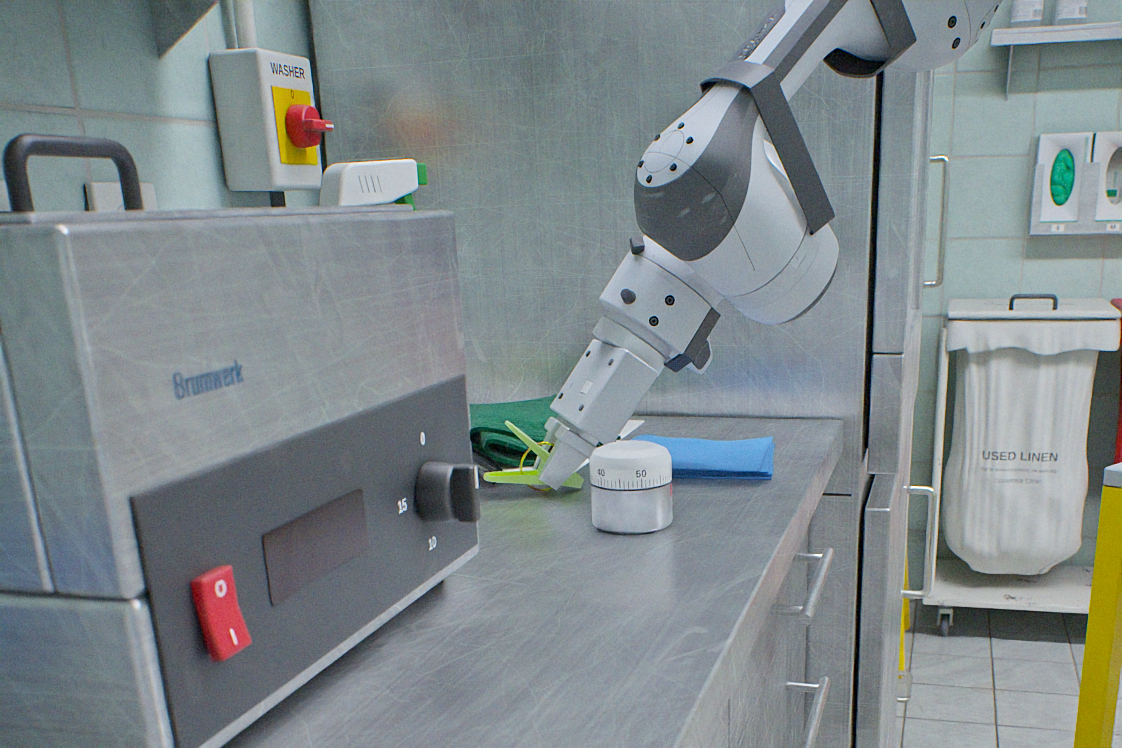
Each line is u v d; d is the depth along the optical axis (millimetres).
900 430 1279
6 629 460
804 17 810
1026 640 3057
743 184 802
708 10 1177
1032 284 3049
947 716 2627
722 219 808
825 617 1365
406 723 553
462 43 1249
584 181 1266
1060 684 2780
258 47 1209
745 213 815
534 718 555
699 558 795
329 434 570
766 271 853
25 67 912
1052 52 2860
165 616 457
